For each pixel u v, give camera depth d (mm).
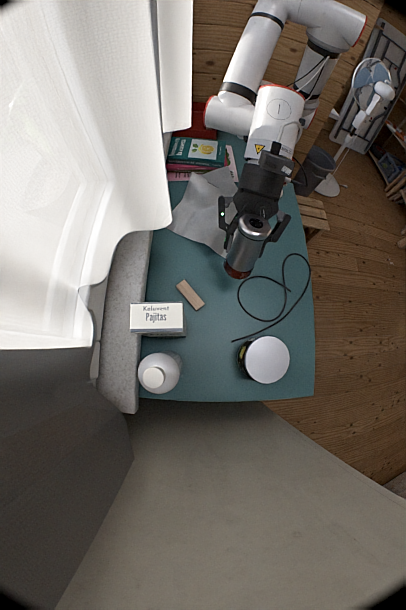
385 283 1212
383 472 853
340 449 937
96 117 113
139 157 168
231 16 219
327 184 1342
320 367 1065
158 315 259
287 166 211
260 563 67
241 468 240
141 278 372
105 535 92
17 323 107
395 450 898
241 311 473
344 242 1266
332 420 988
